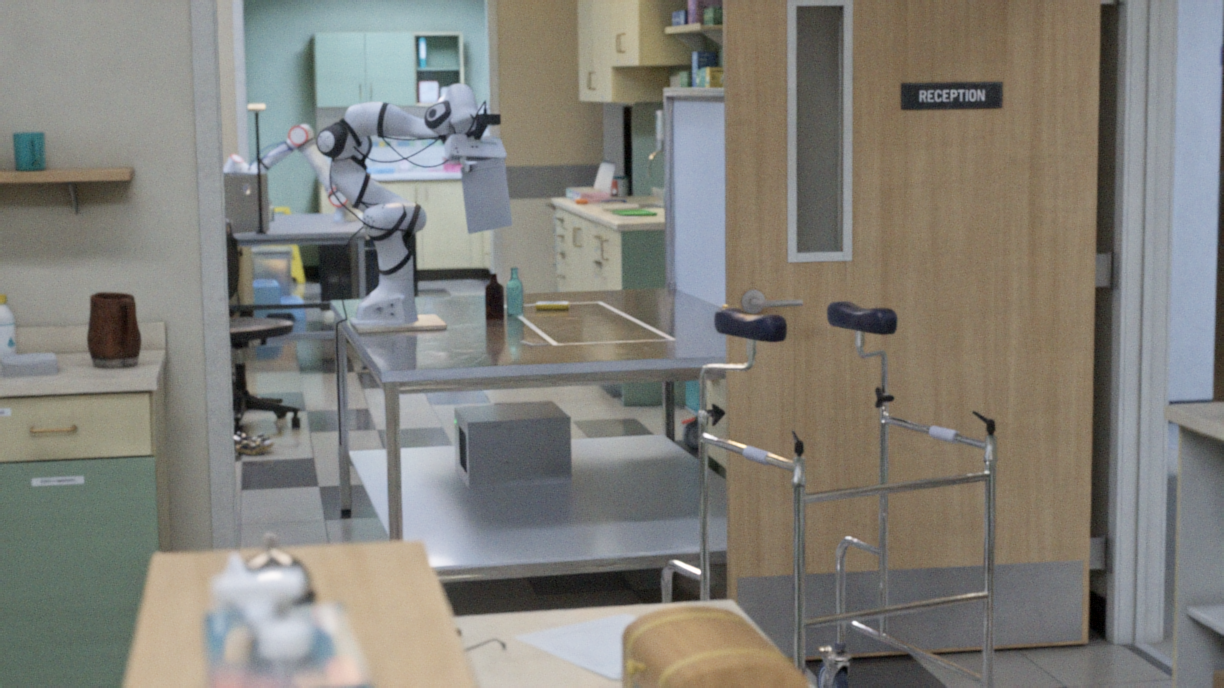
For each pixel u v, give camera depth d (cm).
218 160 509.8
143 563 468.6
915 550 531.4
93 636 468.7
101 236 507.5
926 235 520.3
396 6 1577.6
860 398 523.5
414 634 181.1
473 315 663.3
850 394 522.9
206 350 515.6
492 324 638.1
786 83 509.4
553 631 301.8
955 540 532.7
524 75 1293.7
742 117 508.8
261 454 839.5
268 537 191.2
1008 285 525.5
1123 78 524.5
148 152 506.9
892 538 530.0
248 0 1555.9
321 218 1179.0
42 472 461.5
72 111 502.2
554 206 1189.0
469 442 650.5
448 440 867.5
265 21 1560.4
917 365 524.6
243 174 1095.0
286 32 1564.5
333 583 200.0
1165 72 524.8
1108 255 535.1
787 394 520.3
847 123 512.9
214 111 508.1
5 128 499.7
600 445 727.1
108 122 504.1
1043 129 521.3
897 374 524.1
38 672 467.4
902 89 513.8
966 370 526.9
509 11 1286.5
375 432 889.9
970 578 534.7
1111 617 544.6
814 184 540.6
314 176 1583.1
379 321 630.1
